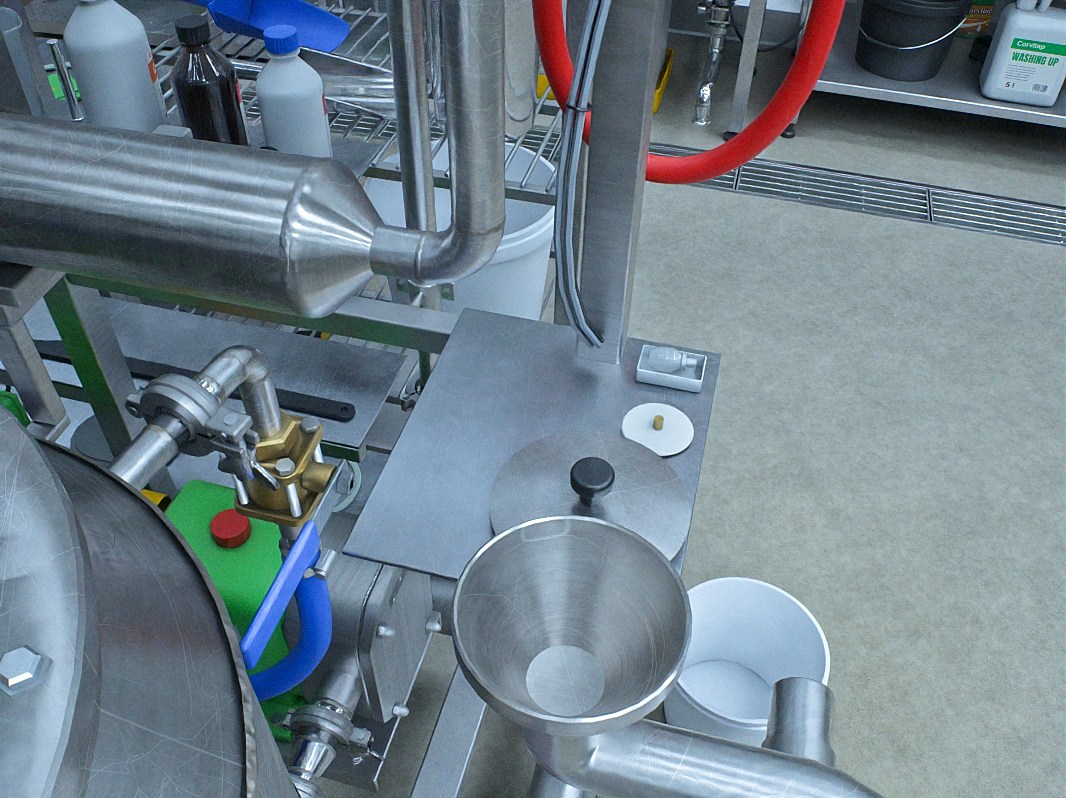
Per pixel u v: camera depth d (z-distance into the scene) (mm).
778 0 2963
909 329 1997
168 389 441
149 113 902
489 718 1350
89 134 528
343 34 1308
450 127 448
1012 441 1763
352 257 509
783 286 2098
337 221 501
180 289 534
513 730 1338
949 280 2127
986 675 1407
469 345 825
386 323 856
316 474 548
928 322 2016
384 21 1397
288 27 822
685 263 2155
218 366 471
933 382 1878
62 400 1382
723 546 1578
